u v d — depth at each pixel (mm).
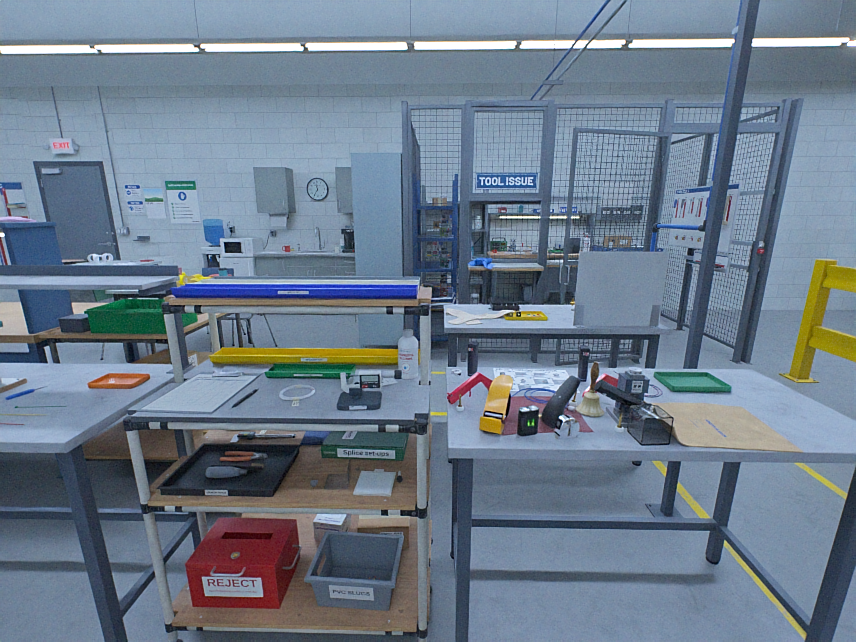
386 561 1573
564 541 1903
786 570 1747
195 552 1437
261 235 6404
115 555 1825
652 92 5782
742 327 4097
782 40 4627
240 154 6116
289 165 6138
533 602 1603
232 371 1495
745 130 3655
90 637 1471
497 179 3809
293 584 1523
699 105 3623
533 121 5910
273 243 6430
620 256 2181
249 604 1426
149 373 1598
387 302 1343
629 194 3698
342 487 1327
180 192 6266
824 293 3544
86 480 1220
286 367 1527
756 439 1122
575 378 1188
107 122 6050
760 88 5737
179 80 5960
